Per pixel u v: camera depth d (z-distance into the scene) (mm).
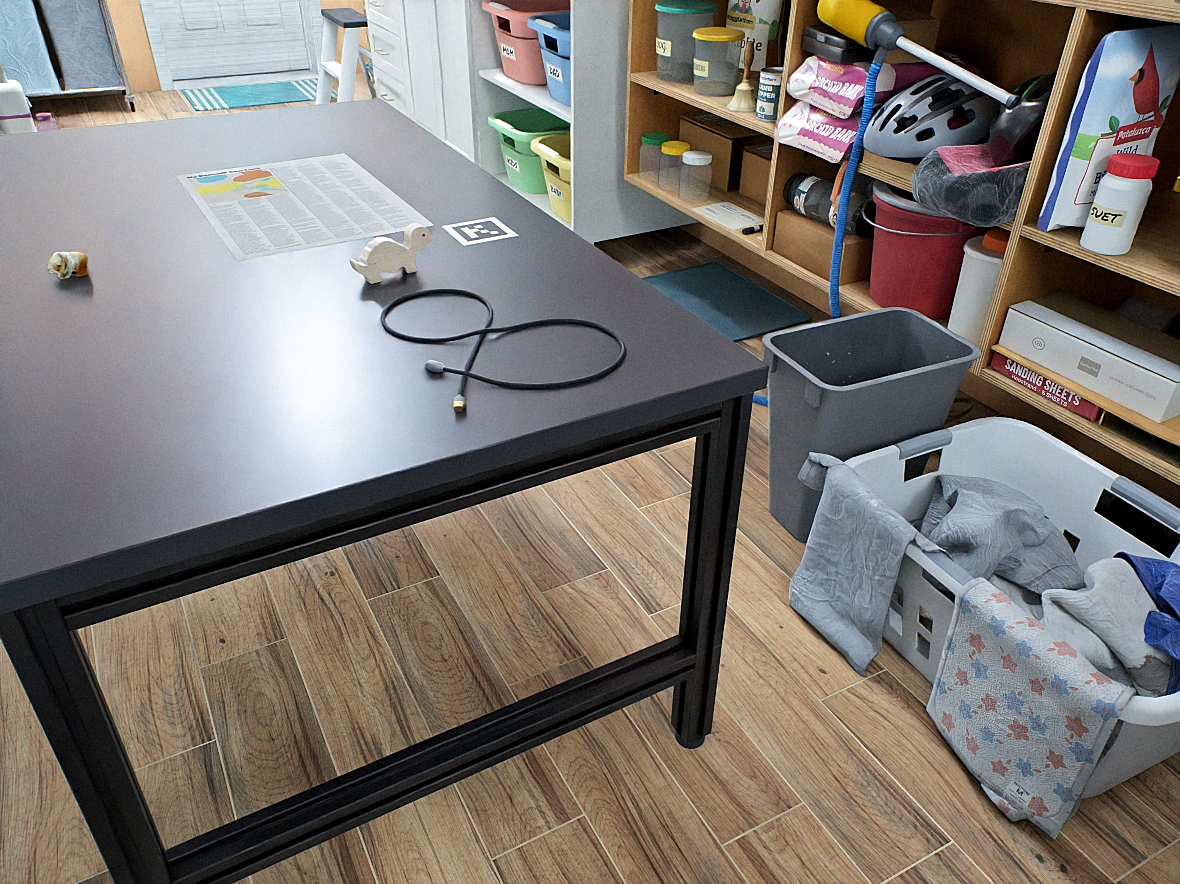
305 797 1156
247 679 1604
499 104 3466
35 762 1464
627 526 1967
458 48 3419
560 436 1005
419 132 1945
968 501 1596
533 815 1390
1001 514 1553
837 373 1942
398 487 932
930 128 1841
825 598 1686
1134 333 1691
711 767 1464
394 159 1786
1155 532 1891
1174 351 1635
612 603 1770
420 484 944
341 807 1145
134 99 4895
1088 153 1543
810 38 2061
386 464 931
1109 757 1333
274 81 5301
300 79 5357
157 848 1030
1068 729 1267
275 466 926
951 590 1416
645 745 1497
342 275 1323
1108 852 1358
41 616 824
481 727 1249
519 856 1335
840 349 1915
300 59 5485
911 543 1477
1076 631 1424
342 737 1504
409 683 1600
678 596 1789
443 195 1617
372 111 2080
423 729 1519
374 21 4174
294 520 891
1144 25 1490
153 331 1168
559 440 1007
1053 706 1278
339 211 1540
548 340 1163
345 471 920
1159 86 1526
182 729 1516
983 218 1685
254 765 1459
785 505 1930
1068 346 1695
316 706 1557
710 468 1186
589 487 2082
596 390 1060
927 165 1753
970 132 1853
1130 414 1615
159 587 869
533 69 3144
